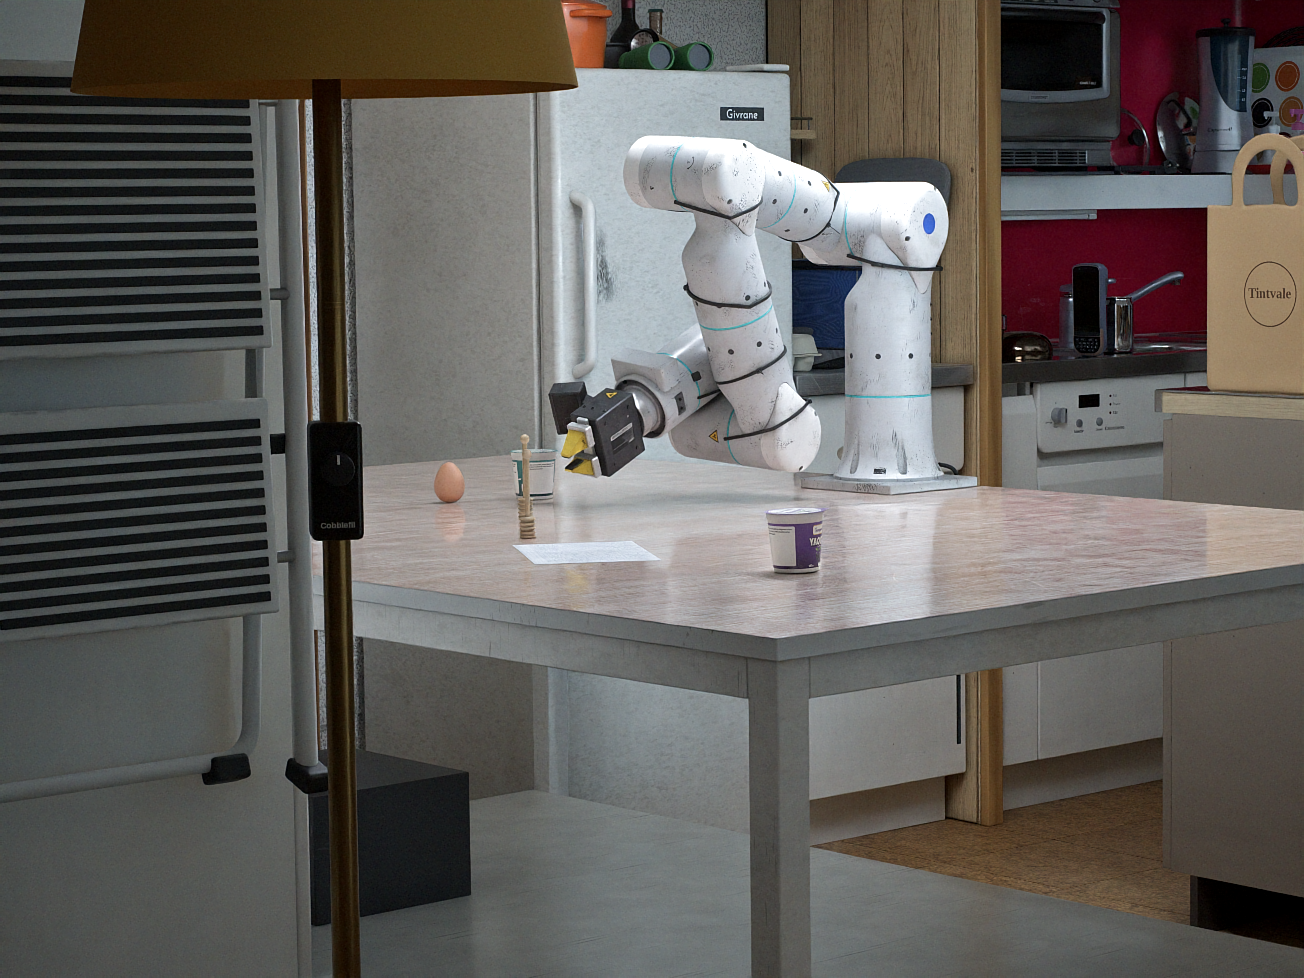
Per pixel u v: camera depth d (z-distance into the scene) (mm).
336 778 2349
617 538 3797
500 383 5333
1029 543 3679
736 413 4217
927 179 5932
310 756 2895
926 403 4394
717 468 4798
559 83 2380
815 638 2932
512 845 4725
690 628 2988
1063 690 6132
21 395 2798
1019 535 3770
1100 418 6149
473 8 2173
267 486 2838
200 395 2921
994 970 3914
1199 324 7254
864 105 6098
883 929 4144
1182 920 5174
